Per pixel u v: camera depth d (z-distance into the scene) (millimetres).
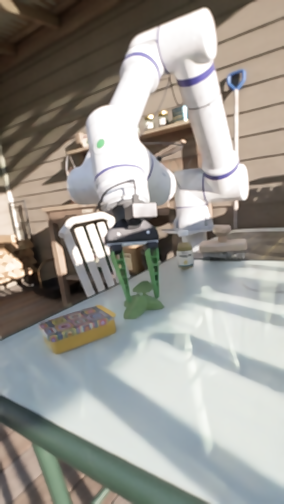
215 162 1229
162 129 2107
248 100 1935
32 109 3058
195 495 191
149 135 2264
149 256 548
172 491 193
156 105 2295
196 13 870
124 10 2242
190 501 185
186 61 931
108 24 2354
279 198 1977
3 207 3582
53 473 458
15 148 3362
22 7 2260
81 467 229
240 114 1989
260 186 2031
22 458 1112
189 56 915
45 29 2651
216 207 2243
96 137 560
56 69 2746
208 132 1122
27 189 3422
